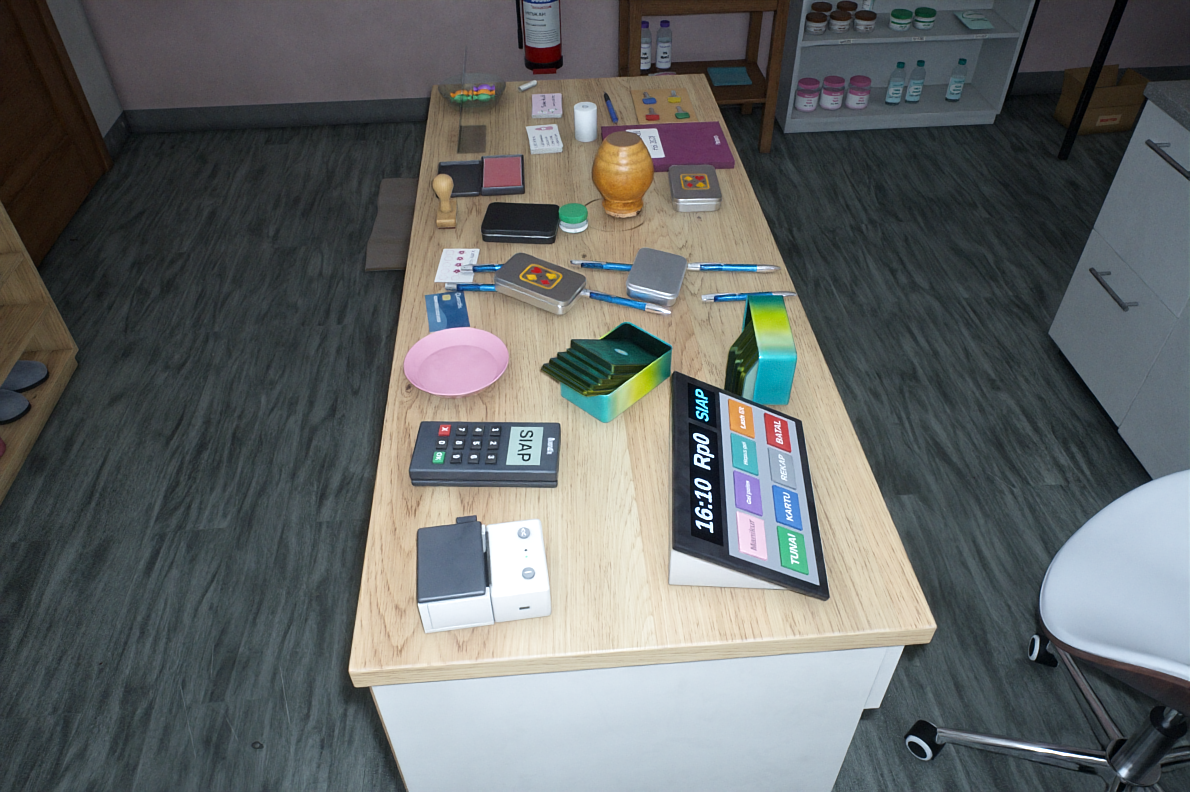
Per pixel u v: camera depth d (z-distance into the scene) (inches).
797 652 33.00
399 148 137.50
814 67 143.44
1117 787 56.82
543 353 44.51
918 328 102.83
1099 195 124.97
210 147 138.32
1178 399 77.35
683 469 34.09
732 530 32.93
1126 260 83.13
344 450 88.96
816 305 106.32
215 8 130.50
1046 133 139.34
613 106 65.88
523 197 56.05
